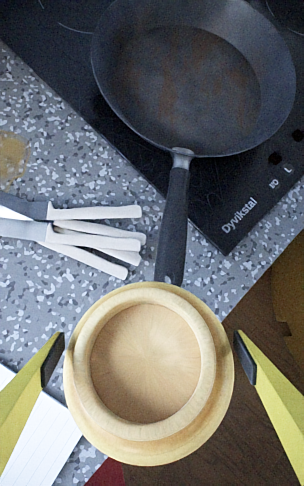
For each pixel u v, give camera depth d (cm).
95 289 41.8
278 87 50.7
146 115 48.7
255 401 129.1
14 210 41.4
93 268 42.5
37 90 48.4
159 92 50.2
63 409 36.9
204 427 15.3
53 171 45.3
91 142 47.4
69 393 16.2
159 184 46.6
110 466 114.7
